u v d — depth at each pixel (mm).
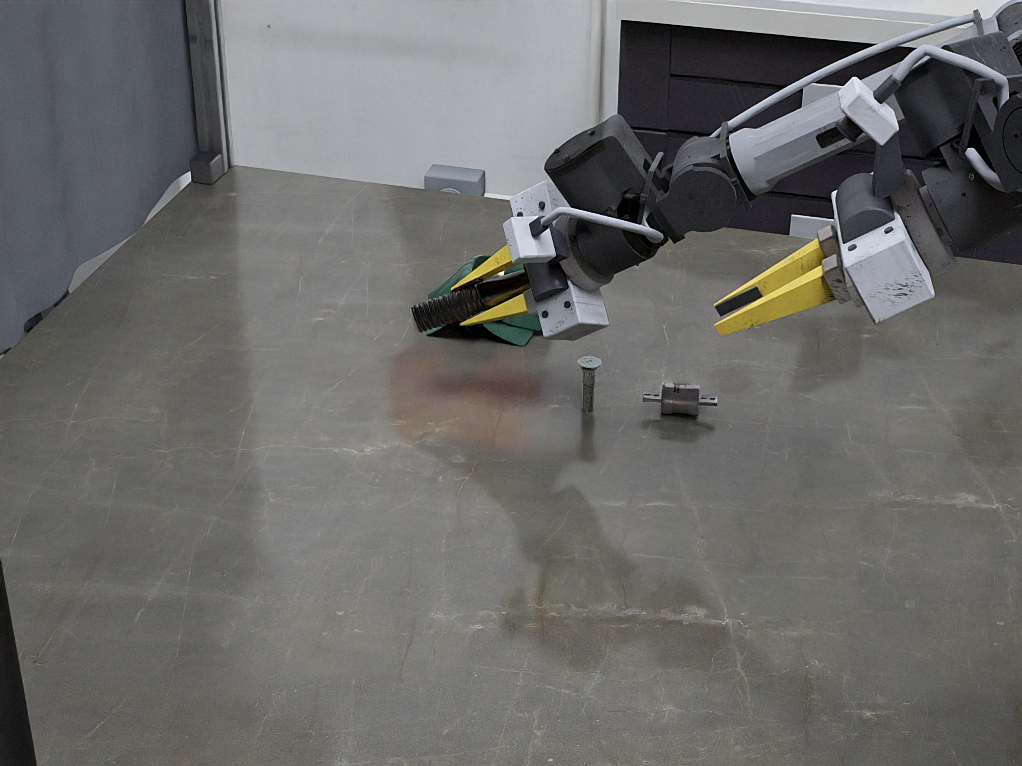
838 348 1709
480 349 1704
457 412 1606
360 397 1627
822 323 1752
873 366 1680
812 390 1642
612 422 1593
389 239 1907
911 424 1592
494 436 1572
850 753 1226
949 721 1255
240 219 1947
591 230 1489
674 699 1273
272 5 2655
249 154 2795
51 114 1728
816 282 1131
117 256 1869
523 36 2573
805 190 2110
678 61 2072
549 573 1400
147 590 1379
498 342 1716
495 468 1528
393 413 1604
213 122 2017
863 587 1387
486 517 1465
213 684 1285
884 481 1514
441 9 2586
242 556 1418
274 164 2792
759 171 1433
